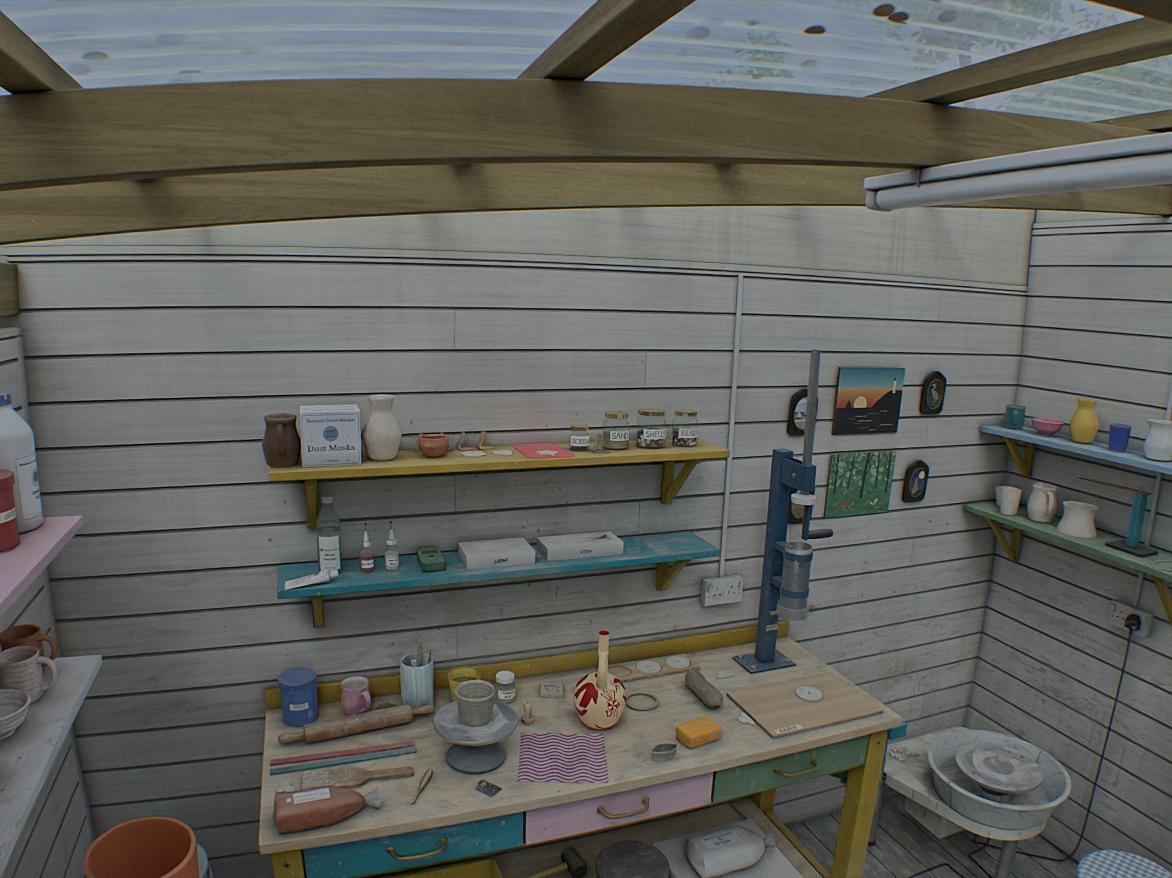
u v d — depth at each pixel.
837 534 2.737
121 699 1.998
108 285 1.804
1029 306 2.843
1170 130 1.256
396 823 1.677
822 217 2.476
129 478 1.907
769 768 2.065
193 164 0.771
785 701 2.245
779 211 2.417
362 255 2.006
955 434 2.850
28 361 1.770
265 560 2.069
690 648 2.585
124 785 2.041
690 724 2.066
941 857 2.728
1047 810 2.284
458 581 2.062
